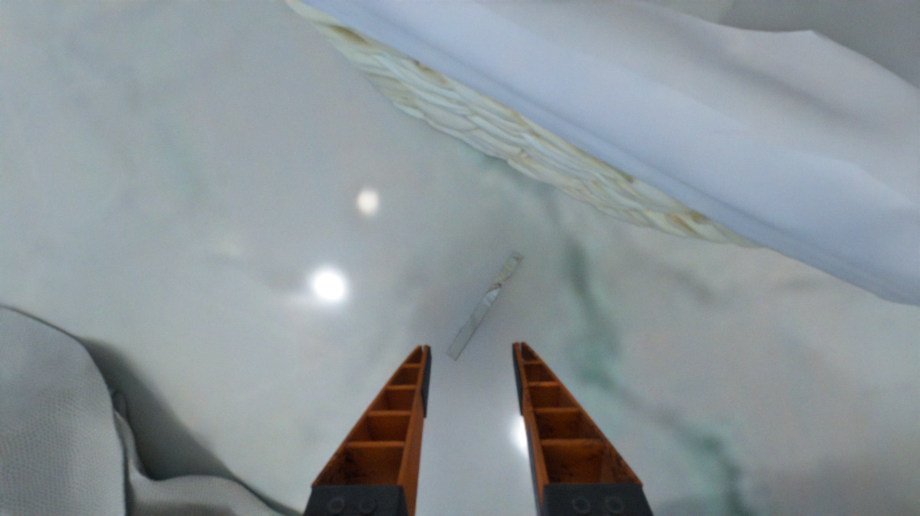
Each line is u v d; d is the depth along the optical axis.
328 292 0.205
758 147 0.051
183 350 0.213
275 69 0.201
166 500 0.193
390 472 0.128
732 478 0.194
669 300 0.192
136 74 0.207
